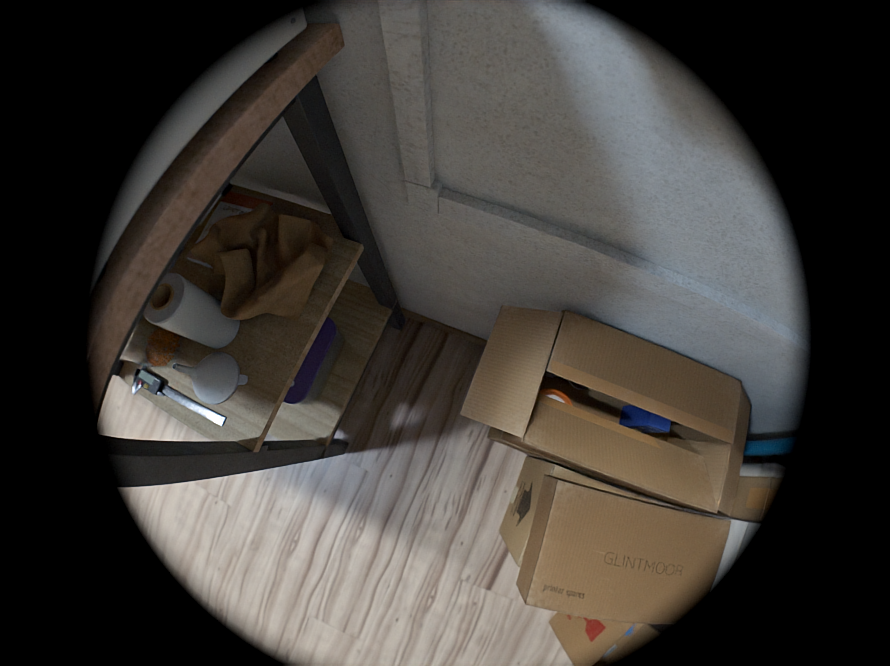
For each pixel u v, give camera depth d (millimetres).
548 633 846
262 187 673
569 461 559
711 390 580
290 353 533
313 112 342
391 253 742
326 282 571
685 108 236
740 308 415
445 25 254
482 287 720
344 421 1032
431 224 571
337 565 906
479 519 949
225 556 900
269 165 580
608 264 451
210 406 505
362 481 980
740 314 415
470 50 270
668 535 591
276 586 880
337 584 889
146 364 521
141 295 208
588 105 277
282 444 615
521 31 237
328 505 957
